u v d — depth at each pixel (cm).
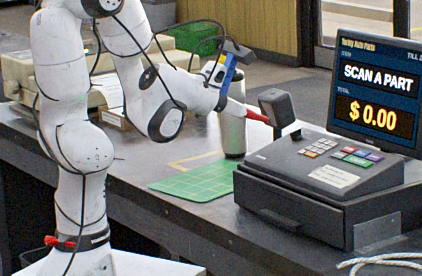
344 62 274.0
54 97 229.6
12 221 400.8
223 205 276.1
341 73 275.1
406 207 250.0
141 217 296.1
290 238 252.4
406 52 256.1
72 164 228.2
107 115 353.9
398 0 767.8
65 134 231.1
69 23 227.1
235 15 922.5
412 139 255.4
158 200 284.9
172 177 298.7
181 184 292.6
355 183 243.4
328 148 261.8
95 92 360.2
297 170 256.3
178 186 291.1
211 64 260.2
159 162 313.5
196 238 273.7
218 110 261.8
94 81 369.8
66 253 238.8
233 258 261.0
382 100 263.3
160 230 288.6
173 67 252.1
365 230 243.7
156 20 978.6
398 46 258.3
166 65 252.5
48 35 225.6
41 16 226.0
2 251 393.4
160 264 256.7
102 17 228.9
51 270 237.5
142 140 336.0
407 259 237.2
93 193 236.3
